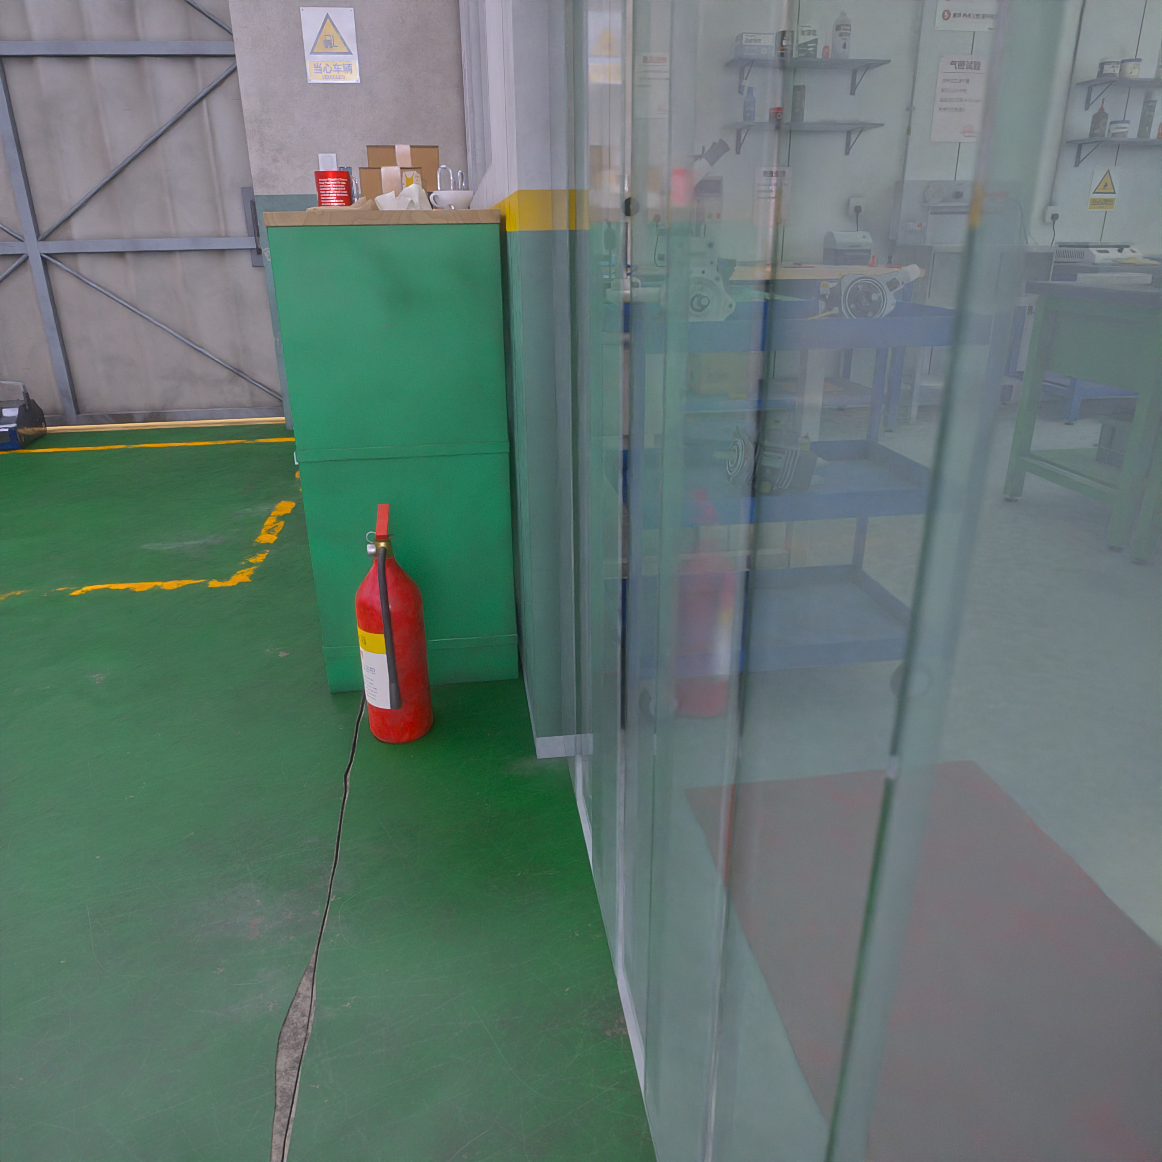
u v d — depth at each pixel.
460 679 2.030
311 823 1.554
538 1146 0.995
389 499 1.843
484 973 1.233
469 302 1.714
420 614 1.731
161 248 4.540
